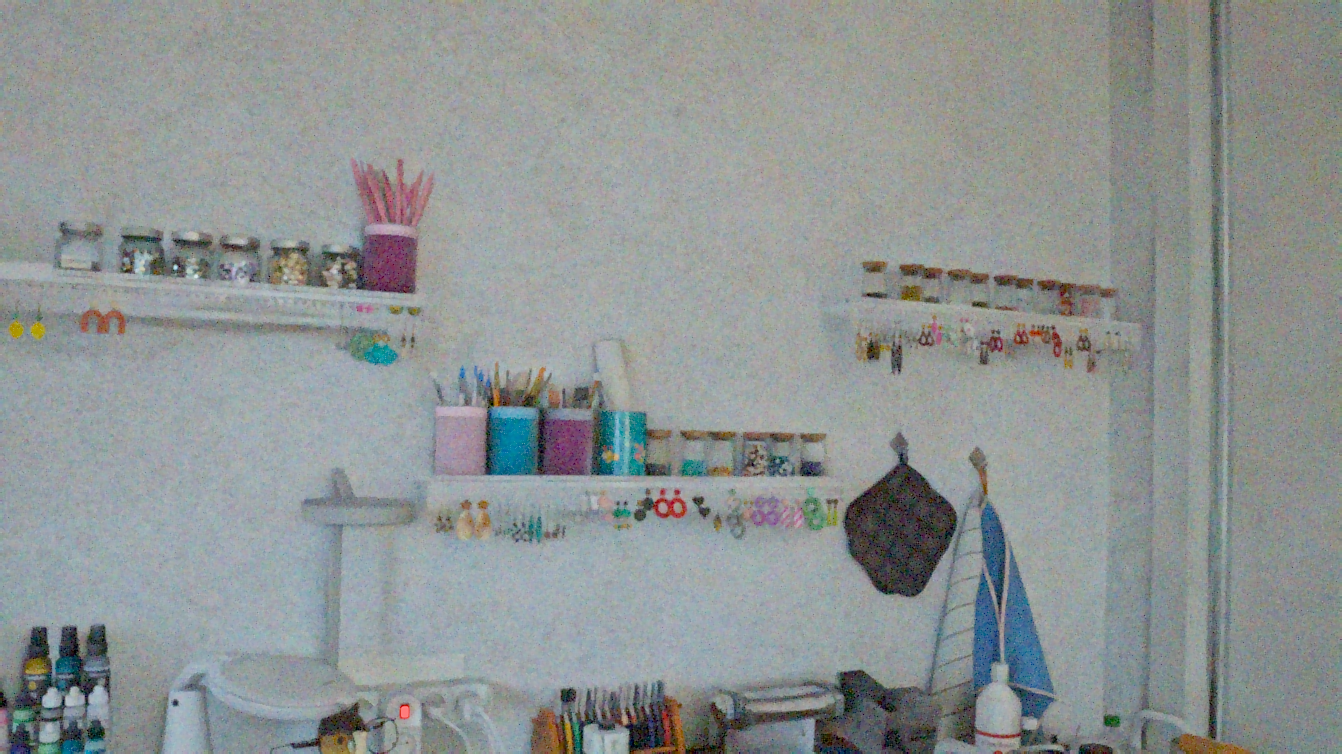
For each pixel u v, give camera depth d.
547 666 1.720
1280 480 1.968
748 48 1.908
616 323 1.786
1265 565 1.987
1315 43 1.931
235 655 1.378
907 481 2.003
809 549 1.937
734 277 1.884
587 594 1.752
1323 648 1.875
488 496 1.685
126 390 1.466
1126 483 2.218
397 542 1.622
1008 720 1.831
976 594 2.043
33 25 1.423
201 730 1.386
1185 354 2.086
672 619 1.817
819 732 1.776
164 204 1.492
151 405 1.480
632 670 1.783
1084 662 2.223
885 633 2.005
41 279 1.337
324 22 1.592
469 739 1.662
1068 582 2.208
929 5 2.087
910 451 2.039
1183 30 2.112
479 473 1.597
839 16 1.994
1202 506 2.083
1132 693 2.177
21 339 1.411
